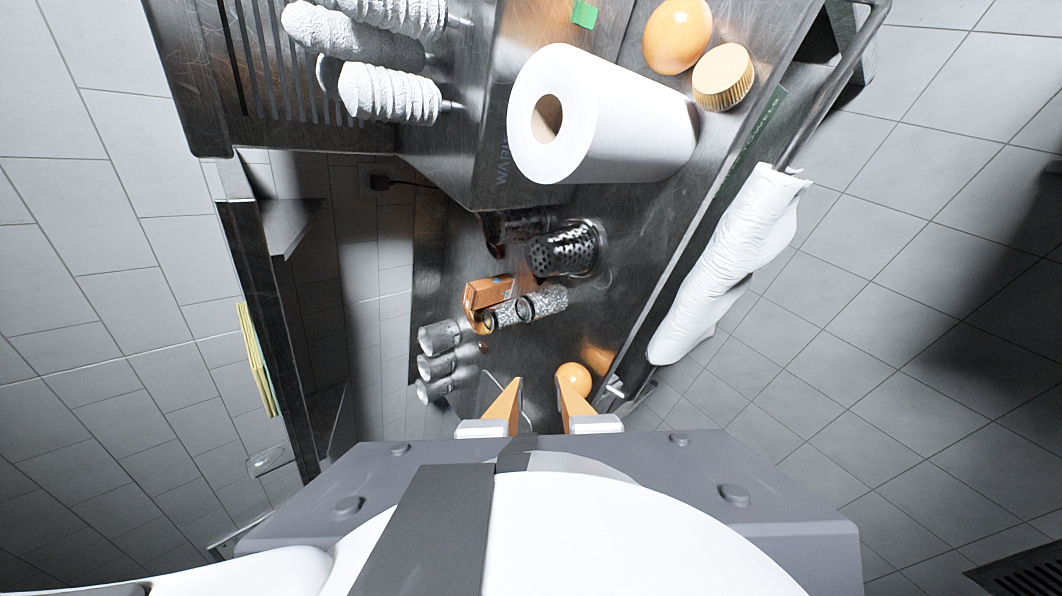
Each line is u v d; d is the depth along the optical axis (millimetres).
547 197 531
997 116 747
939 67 790
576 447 103
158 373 697
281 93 433
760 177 430
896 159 871
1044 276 747
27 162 450
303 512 77
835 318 1035
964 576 947
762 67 360
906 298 913
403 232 902
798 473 1208
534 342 776
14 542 694
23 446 616
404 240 918
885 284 937
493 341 916
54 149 459
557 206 628
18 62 407
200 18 357
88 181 494
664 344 584
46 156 457
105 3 423
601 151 301
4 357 537
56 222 495
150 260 589
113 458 731
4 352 534
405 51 378
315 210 661
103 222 527
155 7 306
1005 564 883
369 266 890
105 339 609
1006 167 753
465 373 1098
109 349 621
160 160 530
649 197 488
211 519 1014
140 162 517
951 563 961
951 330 865
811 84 800
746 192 451
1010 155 745
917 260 883
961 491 915
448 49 397
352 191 753
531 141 334
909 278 900
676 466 89
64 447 659
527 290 753
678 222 464
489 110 377
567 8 370
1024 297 772
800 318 1102
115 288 579
